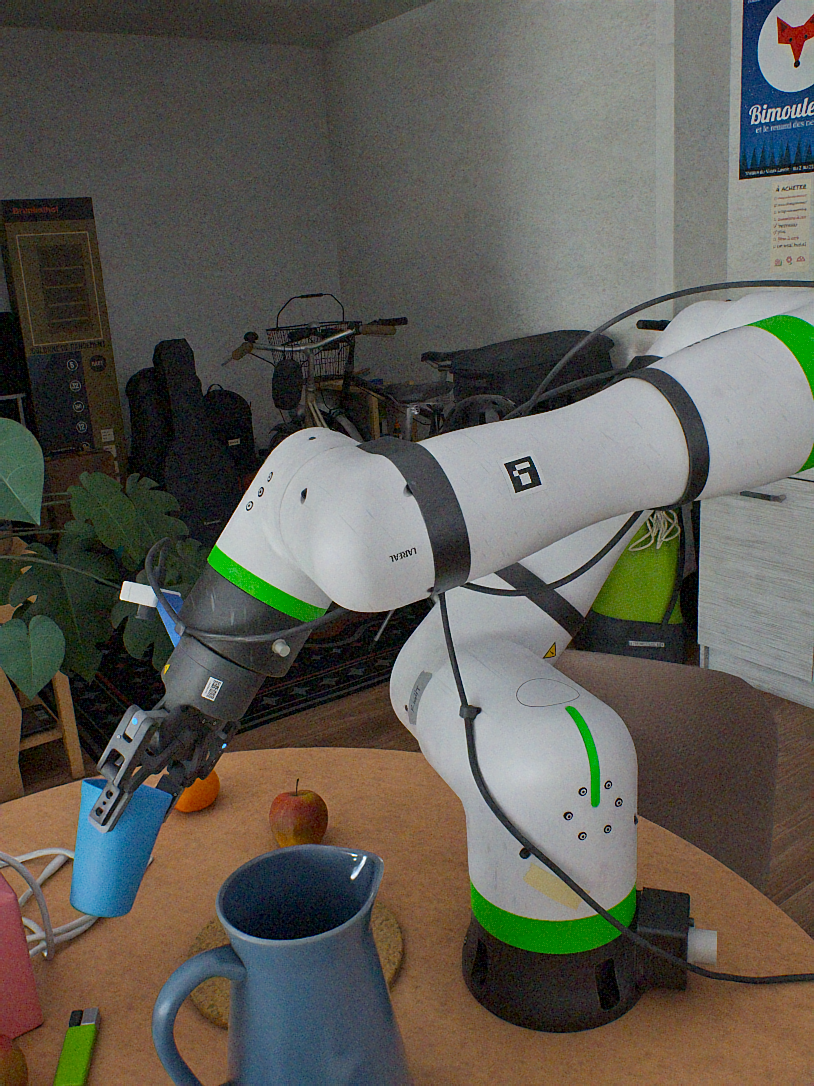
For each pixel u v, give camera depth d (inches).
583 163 142.20
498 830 28.73
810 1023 29.10
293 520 26.37
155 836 31.31
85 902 30.19
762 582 109.97
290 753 47.66
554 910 28.70
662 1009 30.09
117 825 30.19
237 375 193.16
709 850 45.50
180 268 182.32
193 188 180.82
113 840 30.18
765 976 31.13
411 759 46.34
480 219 163.03
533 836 28.14
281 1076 23.68
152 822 31.03
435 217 172.55
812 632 105.95
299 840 38.54
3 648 65.68
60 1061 28.99
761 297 33.43
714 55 129.76
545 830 27.99
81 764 105.20
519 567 34.94
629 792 28.81
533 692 29.68
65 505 159.86
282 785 44.76
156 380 163.46
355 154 188.29
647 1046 28.72
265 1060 23.78
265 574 28.96
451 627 35.11
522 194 153.76
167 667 30.38
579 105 140.47
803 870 82.05
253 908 25.85
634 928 30.11
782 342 28.11
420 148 171.88
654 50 128.05
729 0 129.48
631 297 140.26
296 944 22.72
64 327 165.14
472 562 25.56
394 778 44.74
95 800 30.55
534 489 25.61
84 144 168.15
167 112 175.34
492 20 150.93
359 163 187.84
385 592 24.81
